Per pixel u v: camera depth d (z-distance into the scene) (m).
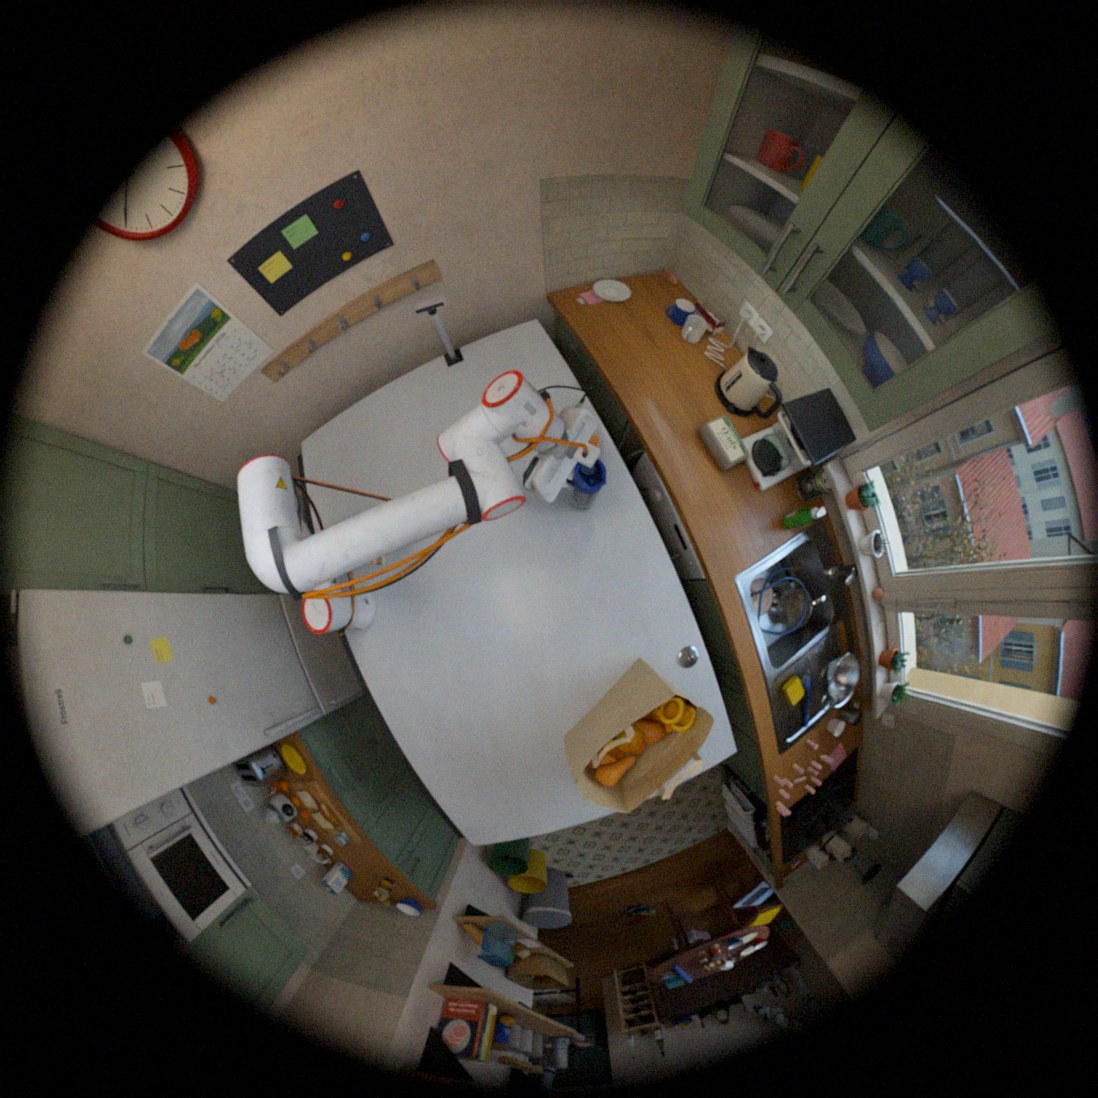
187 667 0.480
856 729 0.785
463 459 0.524
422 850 1.079
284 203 0.233
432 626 0.903
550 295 1.031
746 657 0.865
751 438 0.906
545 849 1.580
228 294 0.343
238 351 0.533
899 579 0.588
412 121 0.192
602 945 1.311
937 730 0.337
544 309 1.137
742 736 1.051
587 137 0.341
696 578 1.031
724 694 1.176
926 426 0.345
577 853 1.567
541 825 0.813
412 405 0.985
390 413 0.985
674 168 0.454
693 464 0.938
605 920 1.403
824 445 0.616
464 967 0.451
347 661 1.470
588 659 0.881
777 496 0.919
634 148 0.381
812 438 0.620
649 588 0.898
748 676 0.857
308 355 0.759
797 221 0.227
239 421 0.783
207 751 0.398
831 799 0.731
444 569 0.921
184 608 0.554
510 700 0.873
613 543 0.915
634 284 1.034
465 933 0.676
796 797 0.766
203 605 0.657
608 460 0.942
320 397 1.001
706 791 1.601
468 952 0.558
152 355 0.263
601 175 0.494
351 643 0.902
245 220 0.202
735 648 0.872
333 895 0.629
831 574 0.867
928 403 0.313
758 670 0.858
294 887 0.491
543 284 0.986
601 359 0.987
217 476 0.908
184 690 0.427
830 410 0.625
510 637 0.894
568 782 0.835
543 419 0.531
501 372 0.987
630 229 0.763
